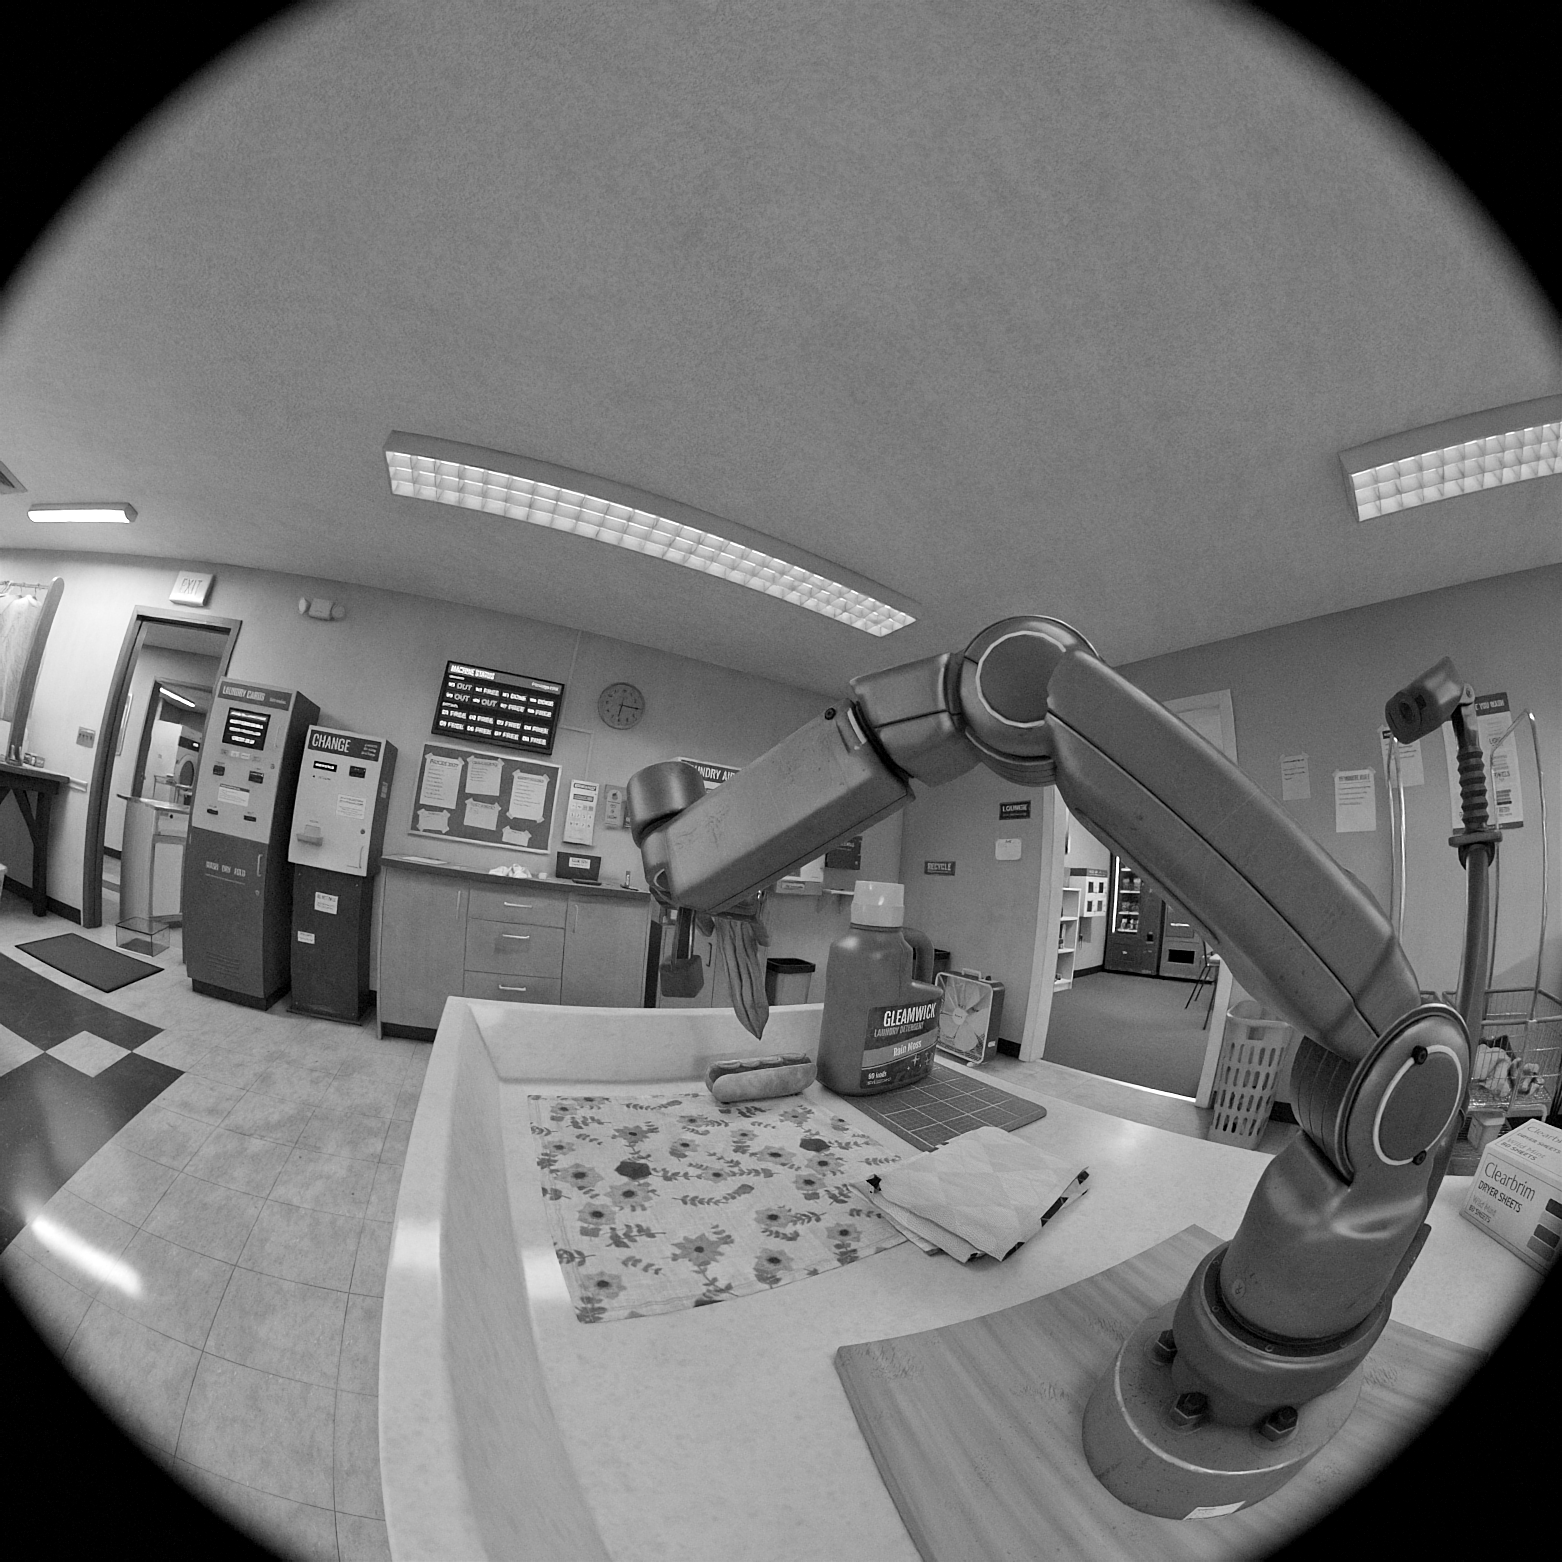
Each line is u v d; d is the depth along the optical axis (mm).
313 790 1956
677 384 1239
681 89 355
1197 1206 265
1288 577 1413
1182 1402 58
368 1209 818
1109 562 1771
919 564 2090
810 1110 561
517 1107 455
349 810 2050
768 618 2781
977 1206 323
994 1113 541
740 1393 151
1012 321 873
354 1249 650
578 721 3043
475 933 2210
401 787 2488
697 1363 172
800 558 2079
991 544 1854
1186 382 844
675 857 259
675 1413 130
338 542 1926
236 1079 1037
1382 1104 66
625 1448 100
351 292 672
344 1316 436
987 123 368
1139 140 269
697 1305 224
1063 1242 273
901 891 671
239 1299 290
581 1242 268
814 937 3714
